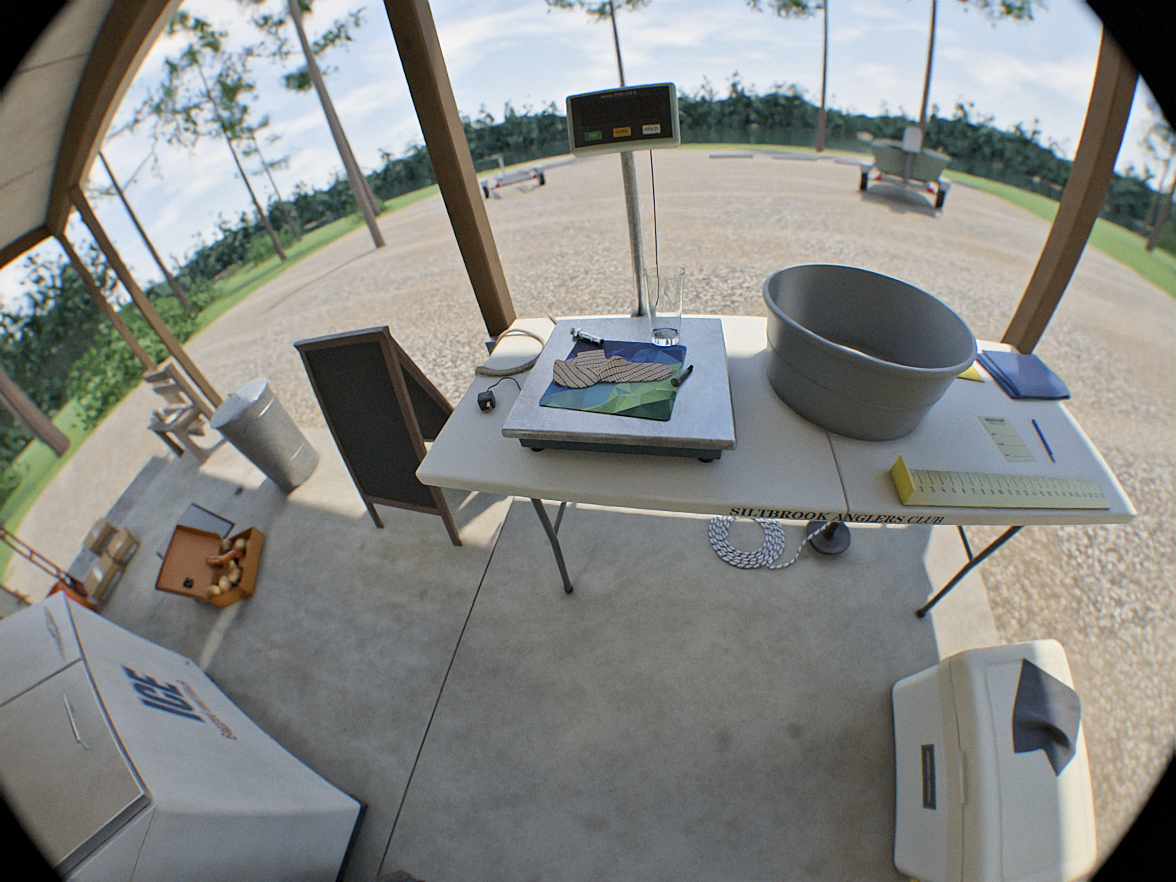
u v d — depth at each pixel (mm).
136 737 363
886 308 699
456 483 731
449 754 909
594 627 1157
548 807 778
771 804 677
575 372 731
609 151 657
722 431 573
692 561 1259
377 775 859
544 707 994
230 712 841
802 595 1081
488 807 788
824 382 571
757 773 748
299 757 887
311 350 1126
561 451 721
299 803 557
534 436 655
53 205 922
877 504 509
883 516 505
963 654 543
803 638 984
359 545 1543
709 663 1005
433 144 793
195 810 313
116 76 494
